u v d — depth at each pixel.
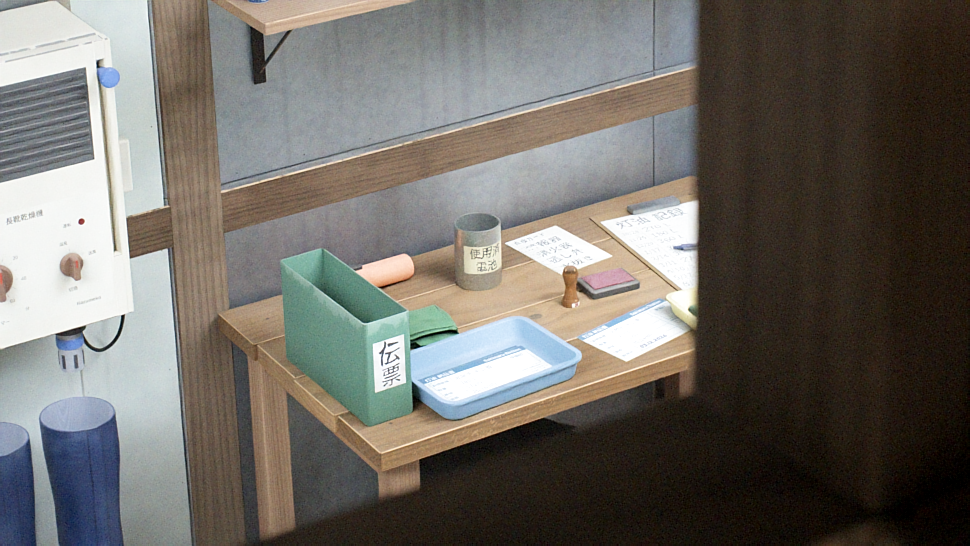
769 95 0.605
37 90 3.145
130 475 3.668
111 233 3.275
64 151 3.195
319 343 3.371
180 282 3.602
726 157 0.628
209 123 3.540
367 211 3.744
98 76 3.181
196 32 3.480
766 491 0.623
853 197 0.583
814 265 0.604
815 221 0.599
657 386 4.186
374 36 3.647
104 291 3.296
